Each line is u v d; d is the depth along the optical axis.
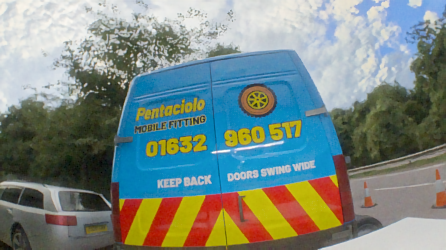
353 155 32.936
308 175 1.291
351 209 1.165
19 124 15.451
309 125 1.413
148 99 1.722
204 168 1.395
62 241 1.834
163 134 1.555
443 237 0.358
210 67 1.846
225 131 1.483
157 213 1.331
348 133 36.405
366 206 4.346
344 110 43.539
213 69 1.777
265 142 1.422
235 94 1.626
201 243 1.223
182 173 1.401
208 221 1.274
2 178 11.671
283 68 1.675
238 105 1.576
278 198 1.272
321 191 1.238
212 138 1.473
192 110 1.614
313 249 1.106
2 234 1.695
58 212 2.007
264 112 1.519
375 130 23.764
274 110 1.515
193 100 1.657
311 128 1.401
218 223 1.258
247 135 1.461
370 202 4.320
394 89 26.261
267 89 1.608
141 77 1.882
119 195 1.397
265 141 1.425
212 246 1.199
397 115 22.790
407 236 0.520
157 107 1.680
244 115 1.531
